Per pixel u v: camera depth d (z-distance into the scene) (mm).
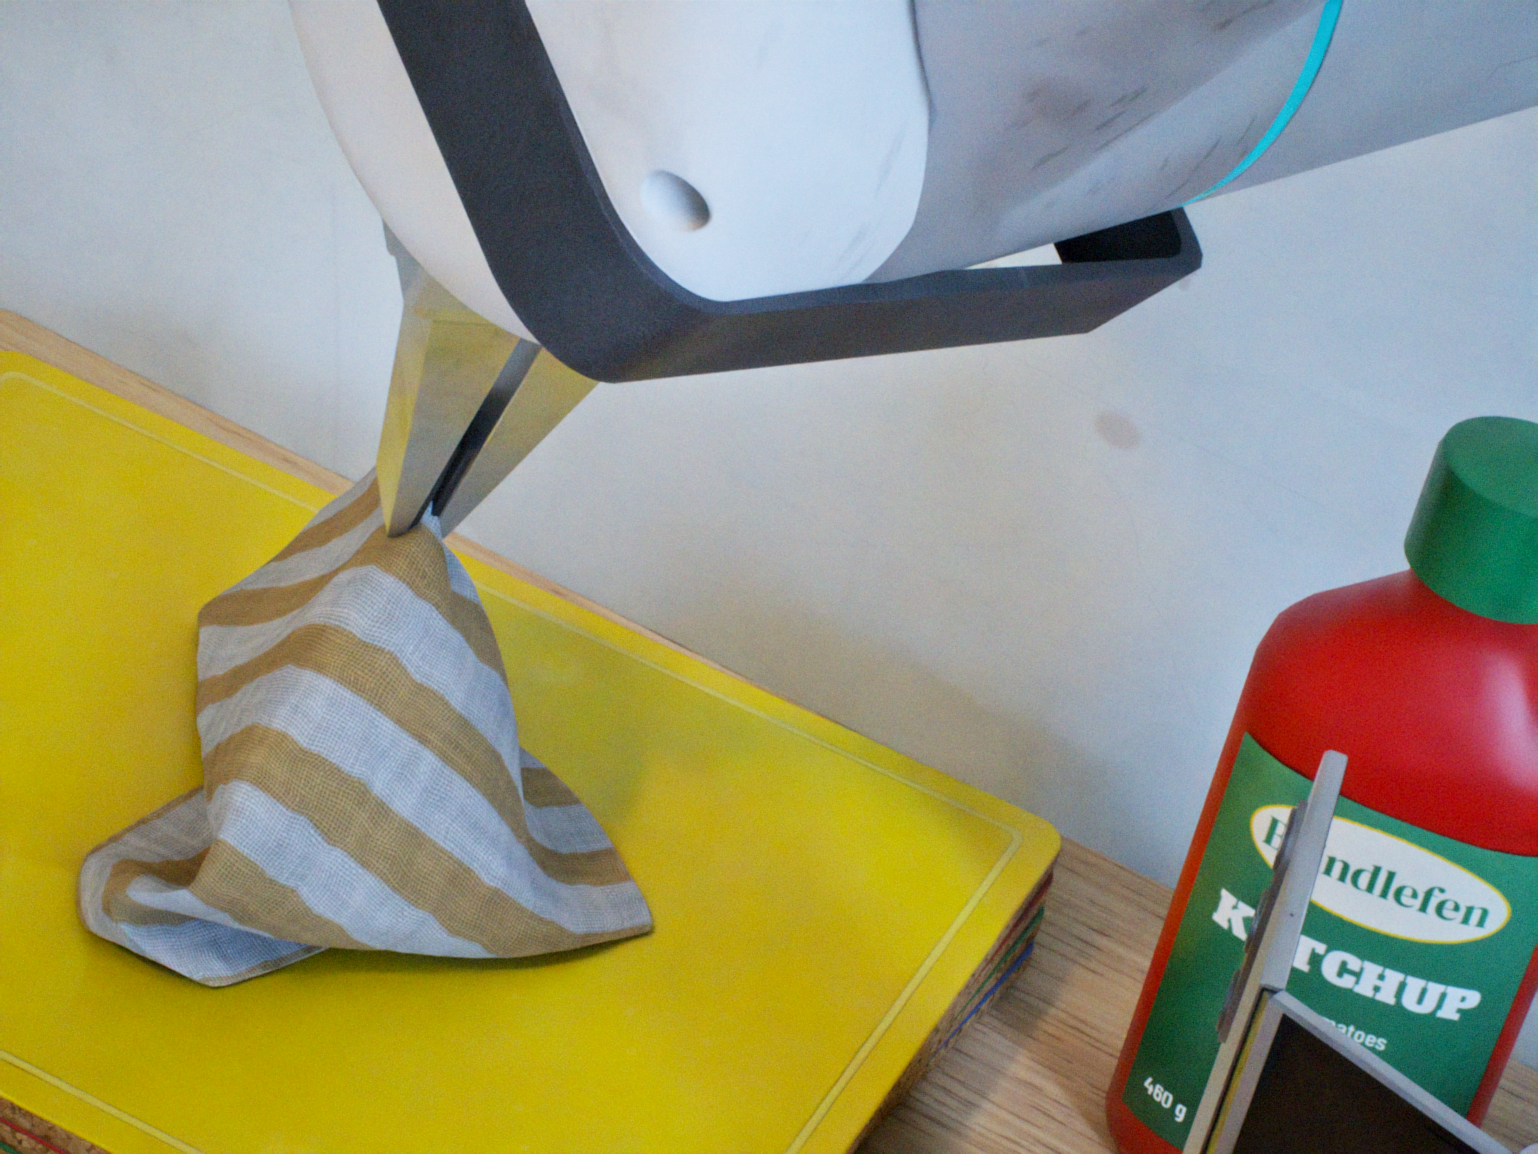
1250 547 906
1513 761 752
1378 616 760
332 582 810
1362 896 773
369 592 797
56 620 876
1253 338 882
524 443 784
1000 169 442
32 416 938
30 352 1002
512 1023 800
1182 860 954
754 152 422
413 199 465
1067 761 958
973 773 973
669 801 868
